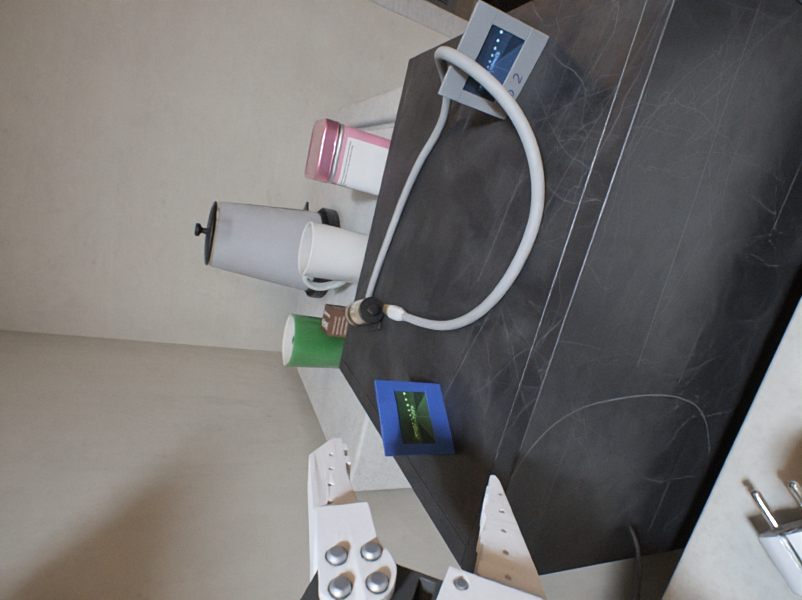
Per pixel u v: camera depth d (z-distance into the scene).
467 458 0.273
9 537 0.471
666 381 0.265
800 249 0.278
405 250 0.391
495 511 0.164
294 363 0.638
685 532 0.333
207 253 0.754
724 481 0.269
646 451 0.279
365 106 0.791
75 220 0.888
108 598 0.435
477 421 0.268
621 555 0.306
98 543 0.490
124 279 0.953
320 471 0.173
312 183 1.045
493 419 0.255
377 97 0.740
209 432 0.735
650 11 0.195
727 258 0.252
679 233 0.230
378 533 0.608
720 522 0.268
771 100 0.227
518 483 0.240
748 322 0.280
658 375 0.260
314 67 0.973
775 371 0.253
